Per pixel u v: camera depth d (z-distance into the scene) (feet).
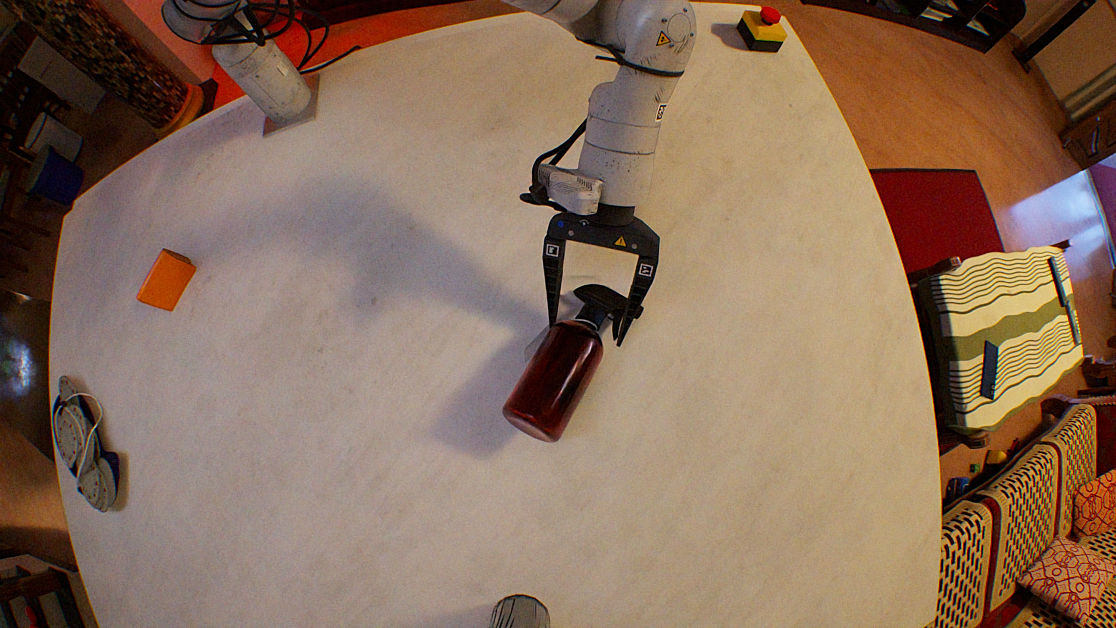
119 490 1.676
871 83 4.825
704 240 1.899
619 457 1.751
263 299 1.861
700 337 1.829
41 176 3.558
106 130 4.879
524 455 1.753
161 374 1.798
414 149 1.978
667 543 1.689
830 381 1.795
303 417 1.773
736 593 1.642
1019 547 2.430
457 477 1.738
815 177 1.963
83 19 1.865
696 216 1.918
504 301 1.855
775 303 1.853
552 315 1.752
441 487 1.730
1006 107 4.991
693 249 1.892
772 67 2.084
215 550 1.650
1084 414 2.710
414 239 1.902
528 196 1.282
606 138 1.149
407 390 1.795
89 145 4.852
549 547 1.690
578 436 1.766
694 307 1.850
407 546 1.686
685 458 1.748
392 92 2.042
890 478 1.711
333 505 1.710
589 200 1.135
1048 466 2.569
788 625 1.602
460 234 1.904
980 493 2.898
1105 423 2.431
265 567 1.648
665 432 1.766
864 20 5.103
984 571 2.422
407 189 1.943
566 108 2.012
